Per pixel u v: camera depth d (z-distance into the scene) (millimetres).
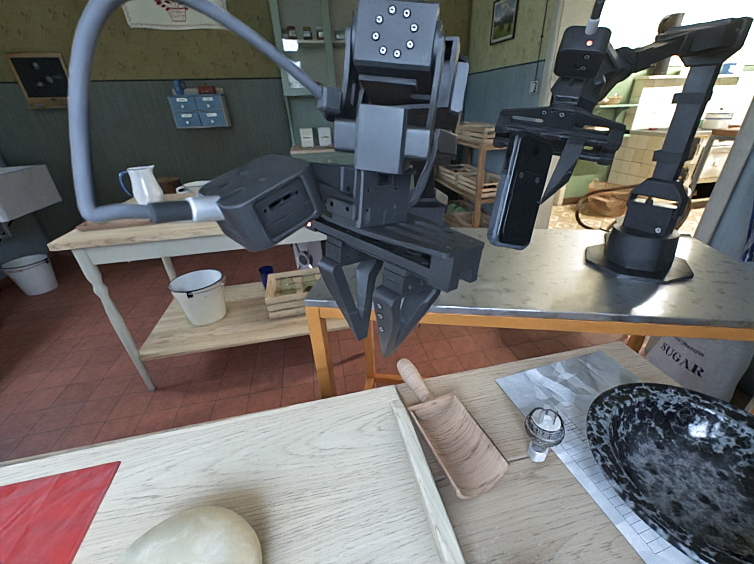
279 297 1720
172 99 2677
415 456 371
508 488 377
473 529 342
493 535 337
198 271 1815
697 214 3736
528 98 2416
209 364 1772
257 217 149
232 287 2100
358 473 377
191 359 1812
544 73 2200
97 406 1541
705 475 381
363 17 183
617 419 412
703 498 360
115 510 349
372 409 455
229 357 1818
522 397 491
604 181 4181
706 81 598
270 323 1739
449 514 355
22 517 345
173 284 1720
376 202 210
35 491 368
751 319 578
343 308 278
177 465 391
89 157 121
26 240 2860
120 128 2829
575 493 370
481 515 353
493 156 2983
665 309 613
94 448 414
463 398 493
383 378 1363
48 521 341
